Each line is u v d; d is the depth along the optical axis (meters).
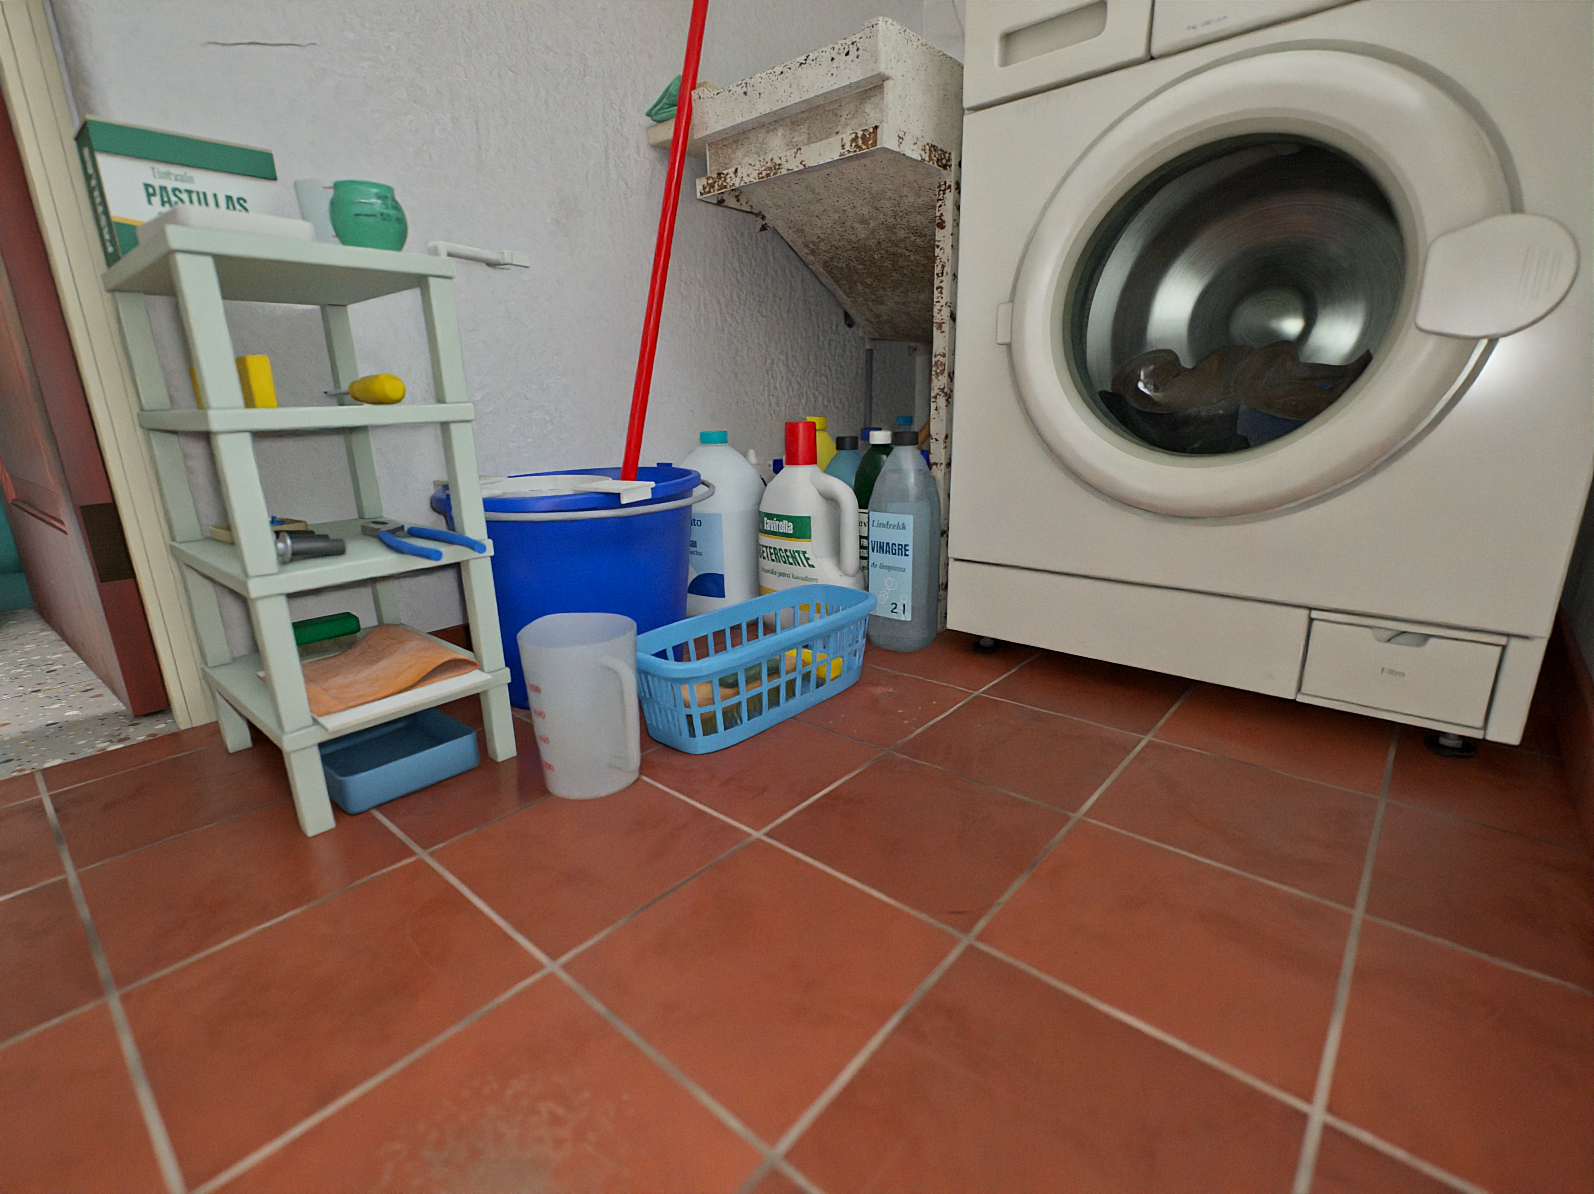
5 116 0.749
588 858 0.615
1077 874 0.579
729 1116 0.391
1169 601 0.863
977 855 0.605
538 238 1.027
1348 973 0.475
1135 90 0.771
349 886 0.587
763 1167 0.365
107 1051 0.441
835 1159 0.368
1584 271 0.596
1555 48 0.581
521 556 0.826
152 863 0.623
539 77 0.992
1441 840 0.609
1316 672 0.782
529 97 0.986
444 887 0.582
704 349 1.280
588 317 1.104
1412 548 0.705
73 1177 0.369
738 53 1.232
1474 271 0.602
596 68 1.050
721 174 1.047
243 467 0.574
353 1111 0.400
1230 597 0.824
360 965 0.504
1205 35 0.719
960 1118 0.387
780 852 0.616
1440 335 0.629
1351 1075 0.405
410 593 0.975
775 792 0.709
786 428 1.099
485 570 0.736
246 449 0.574
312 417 0.601
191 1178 0.367
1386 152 0.632
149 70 0.712
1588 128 0.579
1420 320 0.629
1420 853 0.593
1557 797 0.667
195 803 0.716
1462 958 0.485
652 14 1.102
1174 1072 0.410
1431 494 0.687
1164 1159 0.364
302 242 0.577
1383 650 0.740
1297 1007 0.450
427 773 0.728
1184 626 0.858
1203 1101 0.393
